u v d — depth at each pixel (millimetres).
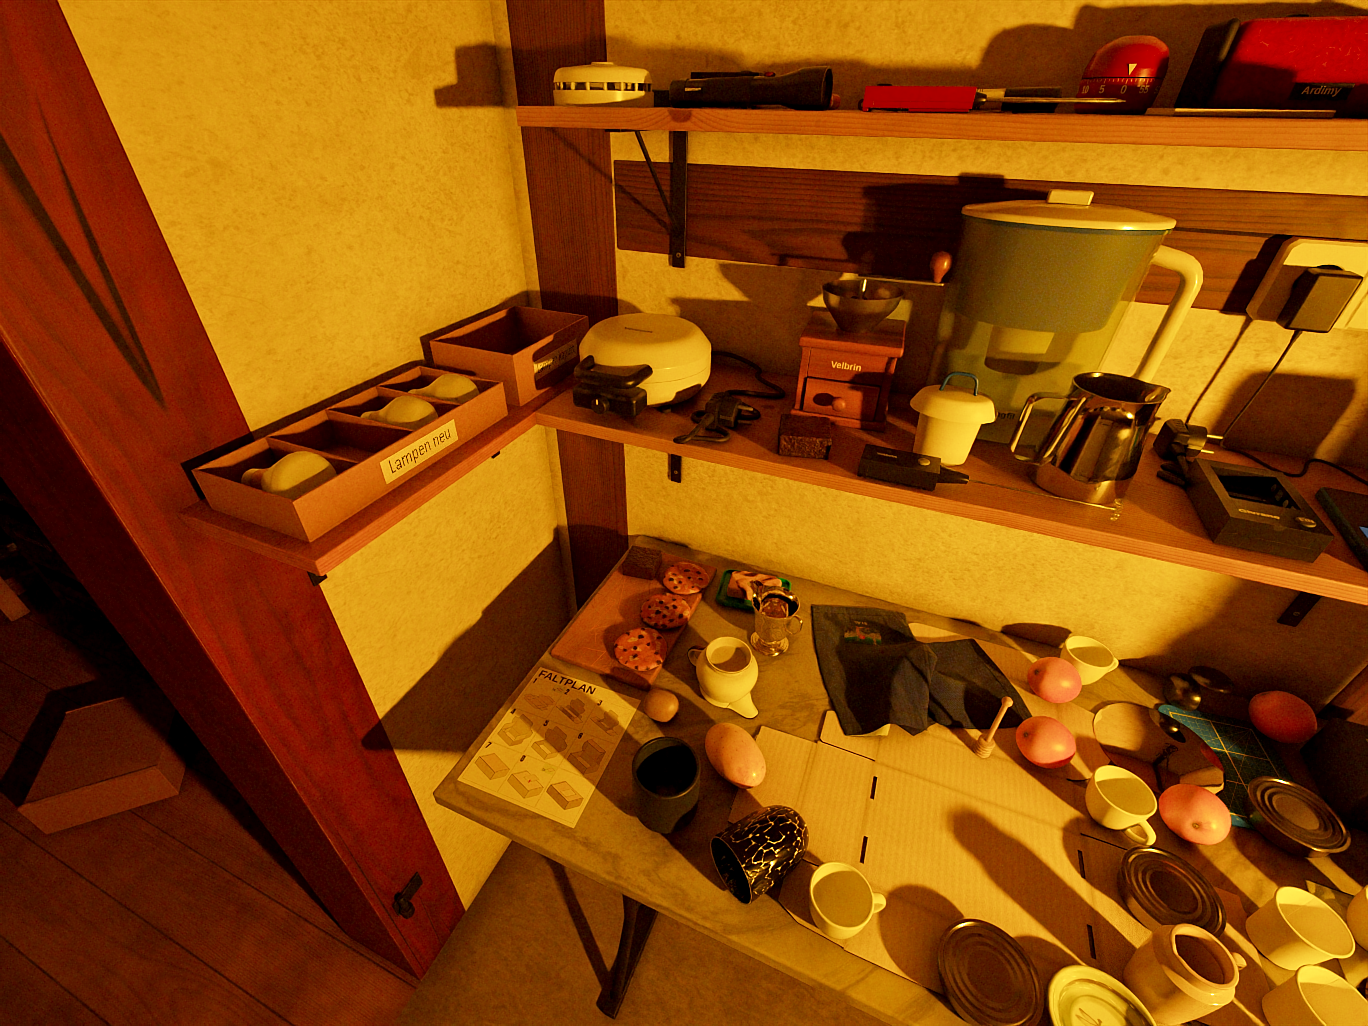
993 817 724
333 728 831
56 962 1227
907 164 700
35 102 430
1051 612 931
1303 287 592
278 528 552
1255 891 661
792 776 765
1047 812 730
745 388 849
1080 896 652
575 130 827
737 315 878
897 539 971
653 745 709
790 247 798
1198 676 837
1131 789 716
